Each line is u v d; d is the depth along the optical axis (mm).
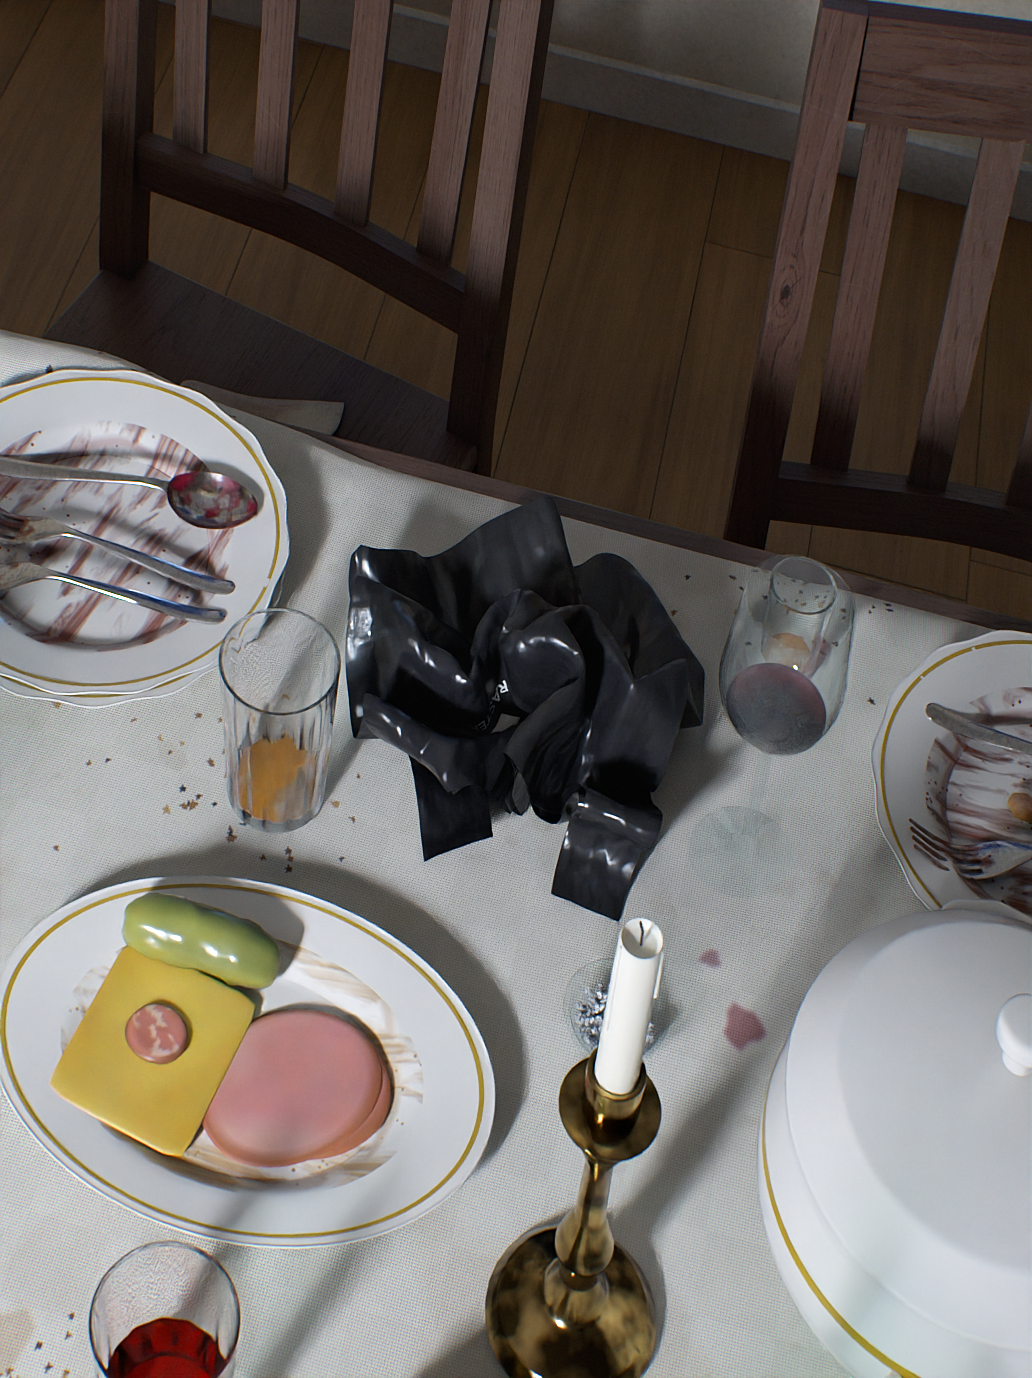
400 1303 1199
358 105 1961
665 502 2712
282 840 1370
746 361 2878
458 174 1951
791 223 1755
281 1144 1232
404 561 1464
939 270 3027
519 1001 1317
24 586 1447
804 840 1410
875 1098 1117
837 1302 1114
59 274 2839
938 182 3104
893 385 2880
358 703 1424
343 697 1441
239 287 2860
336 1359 1177
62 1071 1239
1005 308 2994
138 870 1346
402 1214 1207
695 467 2753
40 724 1403
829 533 2710
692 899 1371
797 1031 1162
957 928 1187
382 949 1307
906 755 1434
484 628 1389
